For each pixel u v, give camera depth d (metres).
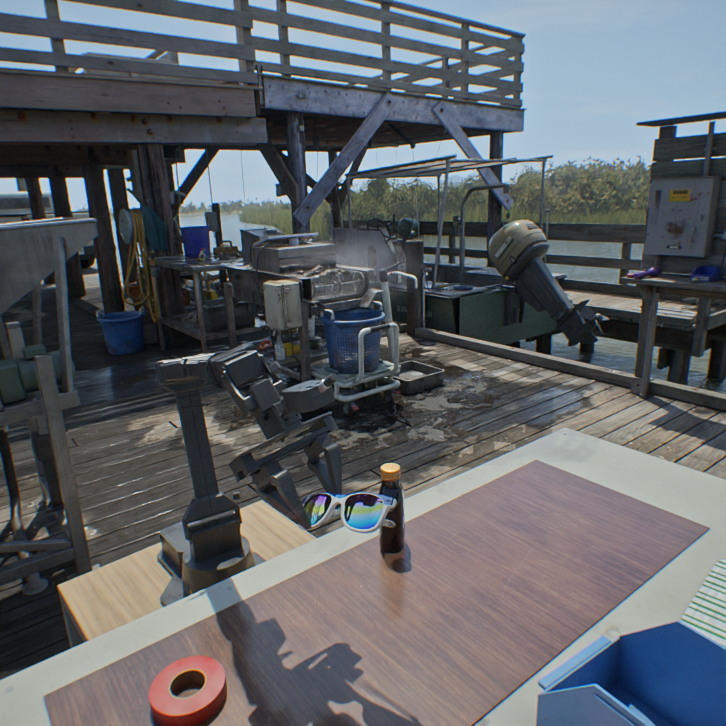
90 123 5.044
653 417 3.642
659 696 0.617
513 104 8.732
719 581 0.829
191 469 1.038
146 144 5.417
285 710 0.646
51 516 2.737
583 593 0.815
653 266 3.791
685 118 3.317
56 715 0.650
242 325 5.157
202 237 5.539
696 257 3.569
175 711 0.627
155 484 3.012
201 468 1.042
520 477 1.152
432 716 0.632
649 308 3.886
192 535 1.016
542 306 5.966
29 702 0.672
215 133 5.732
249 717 0.639
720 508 1.020
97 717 0.646
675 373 6.234
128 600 1.063
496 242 6.077
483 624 0.763
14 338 2.598
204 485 1.043
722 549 0.905
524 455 1.253
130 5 4.827
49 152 6.835
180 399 1.034
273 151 6.968
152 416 3.983
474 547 0.930
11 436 3.724
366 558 0.912
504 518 1.009
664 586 0.827
